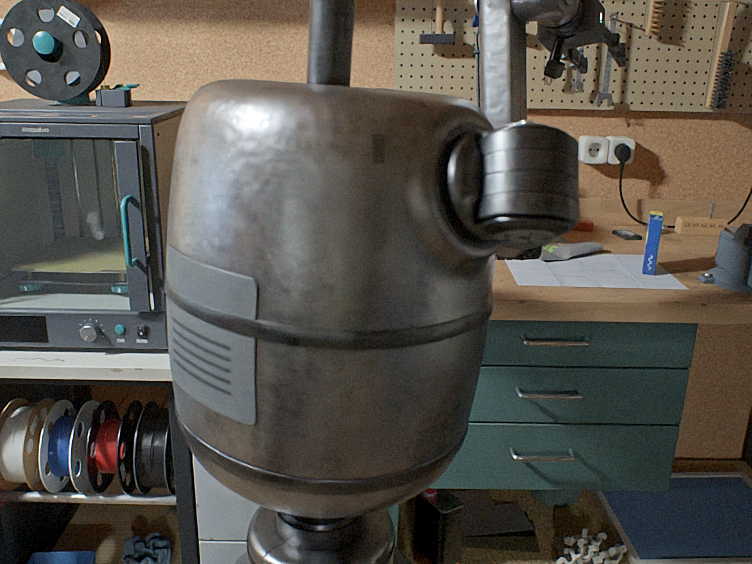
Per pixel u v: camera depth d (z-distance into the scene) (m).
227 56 1.758
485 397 1.393
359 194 0.677
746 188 1.870
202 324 0.761
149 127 1.257
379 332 0.710
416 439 0.782
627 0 1.697
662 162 1.847
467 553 1.693
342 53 0.795
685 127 1.818
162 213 1.329
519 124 0.693
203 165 0.736
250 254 0.705
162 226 1.330
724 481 1.962
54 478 1.521
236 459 0.785
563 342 1.319
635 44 1.729
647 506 1.847
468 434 1.419
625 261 1.556
